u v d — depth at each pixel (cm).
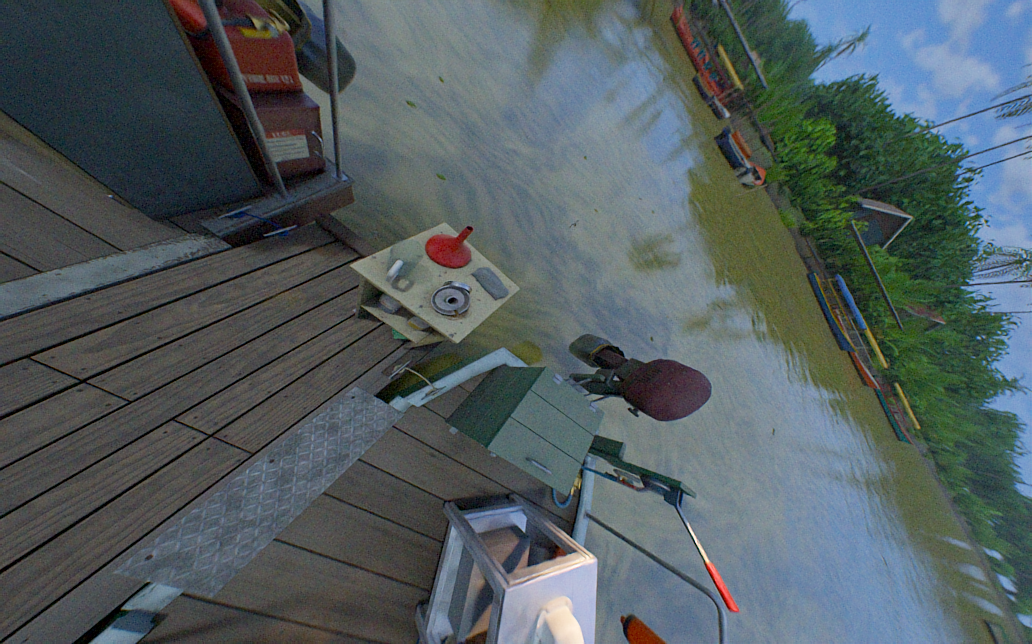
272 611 76.6
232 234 96.2
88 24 45.5
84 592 61.9
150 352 78.9
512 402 98.0
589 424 109.8
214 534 74.4
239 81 61.0
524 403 94.5
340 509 91.4
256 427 85.6
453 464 116.6
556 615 70.0
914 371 2907.9
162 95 59.5
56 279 72.1
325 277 109.3
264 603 76.2
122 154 64.7
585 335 205.8
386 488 100.4
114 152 63.4
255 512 79.8
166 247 85.7
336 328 106.4
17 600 57.5
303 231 109.7
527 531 126.9
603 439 151.3
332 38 68.2
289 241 105.8
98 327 73.9
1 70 44.3
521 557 98.0
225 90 72.8
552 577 74.7
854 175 2059.3
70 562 62.0
